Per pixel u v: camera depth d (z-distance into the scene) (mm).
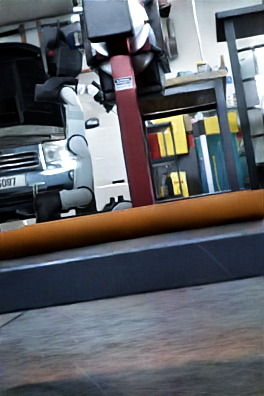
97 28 2593
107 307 1502
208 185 10066
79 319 1398
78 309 1542
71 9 14882
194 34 14886
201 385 782
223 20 2693
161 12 2951
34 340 1240
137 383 835
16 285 374
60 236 463
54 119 8645
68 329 1300
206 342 1000
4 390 906
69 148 5242
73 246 464
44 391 868
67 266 371
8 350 1184
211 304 1324
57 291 371
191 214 464
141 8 2799
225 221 460
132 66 2748
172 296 1511
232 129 9896
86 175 5268
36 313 1586
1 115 8545
